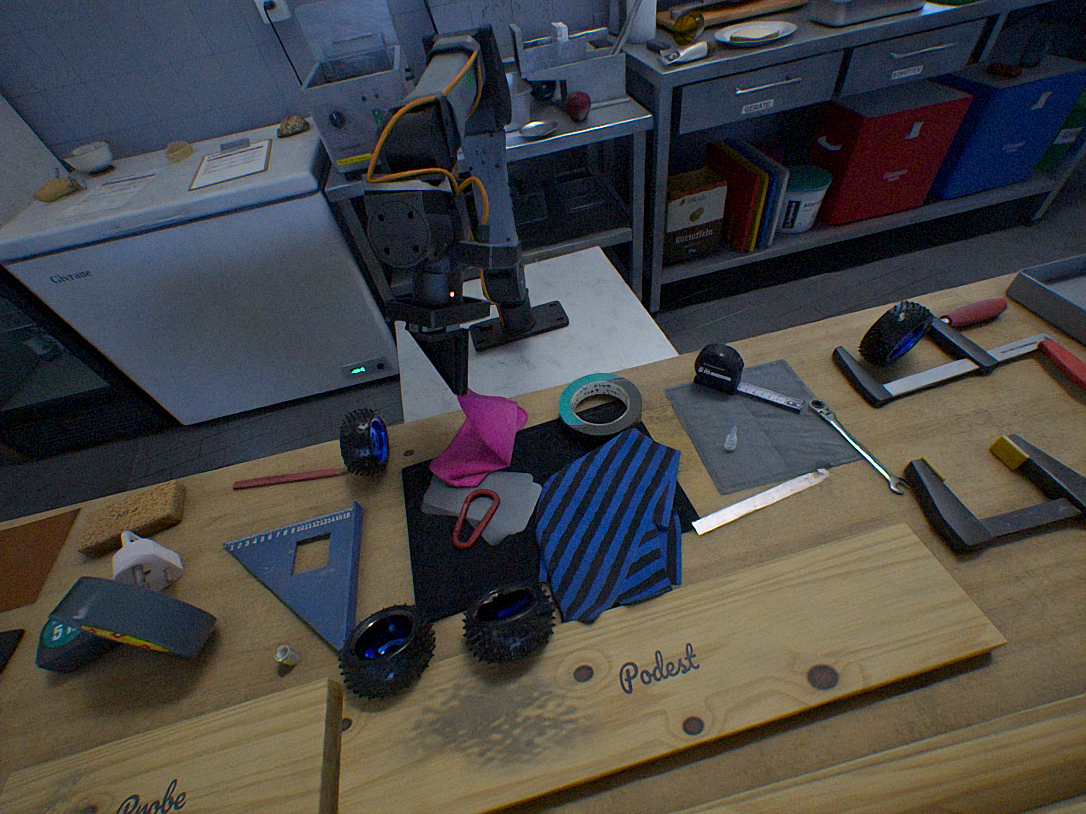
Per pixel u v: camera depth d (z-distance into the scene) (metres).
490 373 0.829
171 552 0.575
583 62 1.417
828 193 1.900
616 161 2.174
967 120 1.770
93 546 0.598
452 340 0.536
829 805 0.324
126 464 1.861
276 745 0.418
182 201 1.325
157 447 1.901
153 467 1.830
